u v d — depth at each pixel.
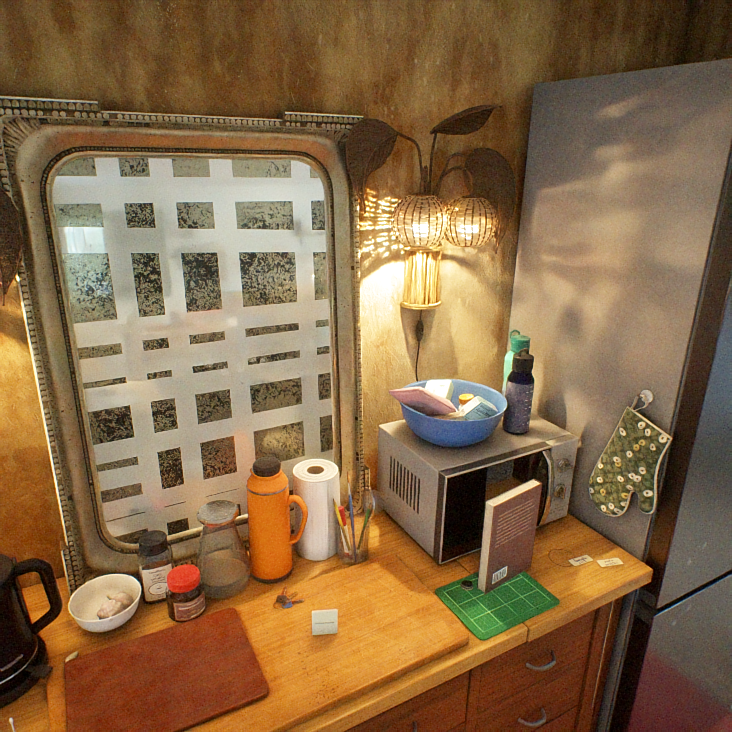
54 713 1.035
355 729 1.161
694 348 1.298
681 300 1.307
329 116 1.338
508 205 1.597
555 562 1.482
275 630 1.225
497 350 1.882
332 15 1.311
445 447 1.499
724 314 1.229
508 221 1.612
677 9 1.811
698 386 1.303
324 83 1.349
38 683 1.119
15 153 1.068
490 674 1.336
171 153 1.210
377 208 1.515
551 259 1.620
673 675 1.675
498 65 1.560
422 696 1.235
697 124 1.218
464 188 1.628
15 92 1.078
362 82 1.393
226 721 1.026
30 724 1.038
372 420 1.721
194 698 1.055
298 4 1.270
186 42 1.188
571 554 1.513
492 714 1.392
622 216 1.405
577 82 1.459
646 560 1.496
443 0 1.429
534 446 1.515
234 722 1.025
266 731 1.010
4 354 1.200
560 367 1.651
